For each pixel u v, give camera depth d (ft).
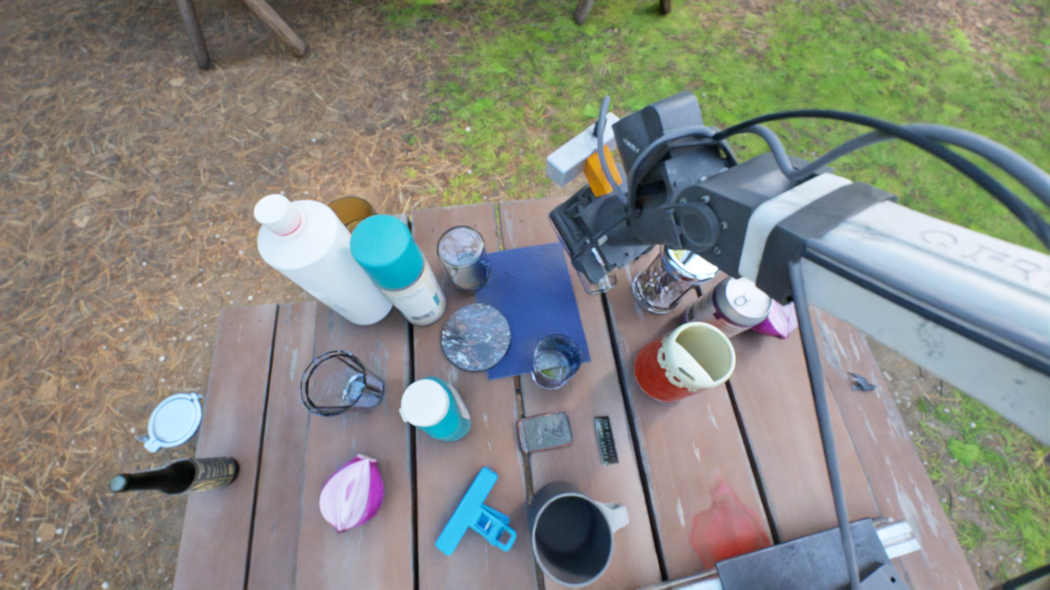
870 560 1.343
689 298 1.848
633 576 1.428
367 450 1.593
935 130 0.462
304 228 1.180
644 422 1.635
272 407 2.664
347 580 1.423
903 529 1.395
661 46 6.088
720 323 1.501
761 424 1.631
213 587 2.270
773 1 6.534
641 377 1.632
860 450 2.556
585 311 1.823
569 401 1.668
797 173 0.683
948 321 0.463
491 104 5.621
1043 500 3.660
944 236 0.552
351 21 6.333
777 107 5.597
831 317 2.911
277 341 2.842
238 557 2.329
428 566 1.440
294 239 1.174
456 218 2.018
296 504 2.439
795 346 1.759
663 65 5.928
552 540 1.451
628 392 1.684
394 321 1.805
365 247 1.212
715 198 0.782
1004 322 0.428
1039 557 3.485
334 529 1.486
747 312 1.413
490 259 1.919
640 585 1.417
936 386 4.080
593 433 1.619
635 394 1.679
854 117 0.546
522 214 2.027
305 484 1.545
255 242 4.754
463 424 1.430
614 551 1.458
